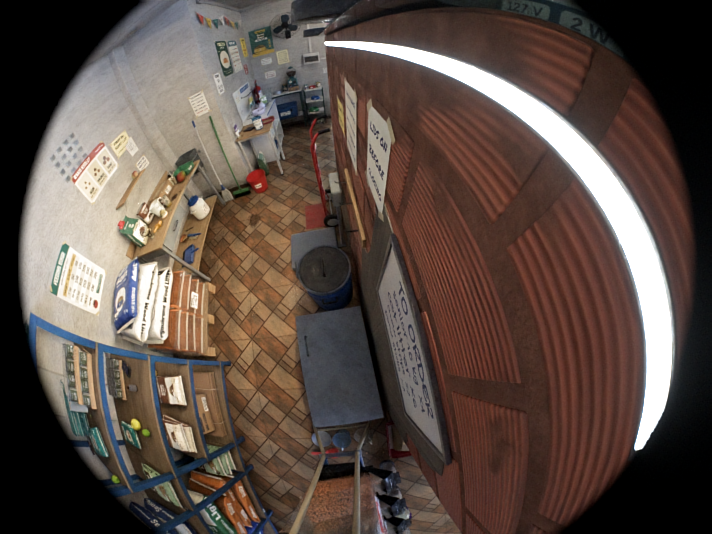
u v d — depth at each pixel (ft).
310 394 3.106
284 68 7.530
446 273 0.634
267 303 5.903
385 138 0.904
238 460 2.971
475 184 0.390
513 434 0.258
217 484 1.842
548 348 0.225
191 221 6.633
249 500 2.092
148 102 2.567
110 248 2.566
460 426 0.541
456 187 0.483
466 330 0.538
